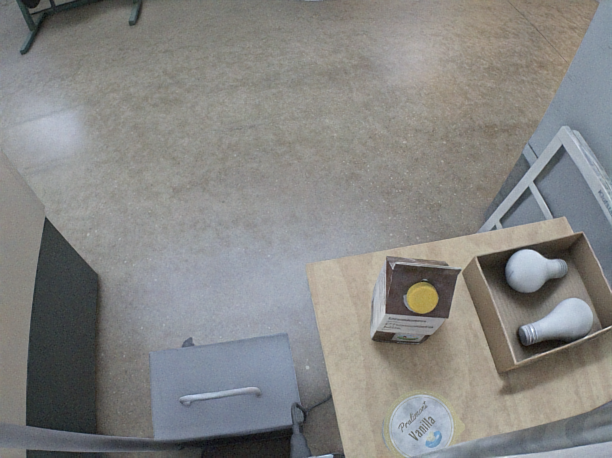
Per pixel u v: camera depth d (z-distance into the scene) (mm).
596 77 643
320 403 917
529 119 1453
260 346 672
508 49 1727
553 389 440
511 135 1400
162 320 1035
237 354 665
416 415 384
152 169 1314
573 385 440
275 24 1790
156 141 1383
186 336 1013
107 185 1281
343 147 1356
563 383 443
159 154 1349
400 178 1284
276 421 605
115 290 1080
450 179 1283
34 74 1668
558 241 513
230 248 1152
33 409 608
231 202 1237
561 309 452
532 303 503
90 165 1331
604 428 143
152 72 1607
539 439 199
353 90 1518
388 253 552
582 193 720
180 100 1499
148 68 1625
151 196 1253
